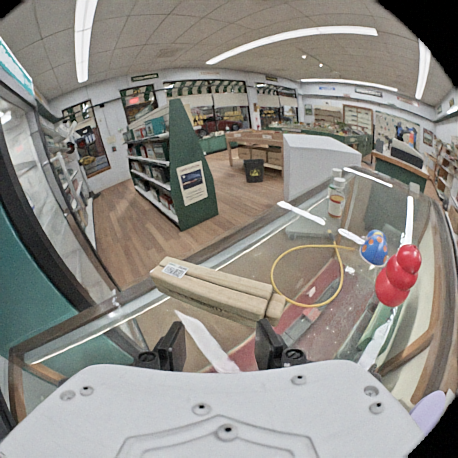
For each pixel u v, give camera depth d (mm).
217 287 227
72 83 2567
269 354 78
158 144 1777
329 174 1178
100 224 2876
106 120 3951
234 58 3616
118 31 1307
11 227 303
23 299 379
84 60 1740
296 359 65
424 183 710
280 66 4161
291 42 2094
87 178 4430
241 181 3218
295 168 1274
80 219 2454
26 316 399
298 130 3713
